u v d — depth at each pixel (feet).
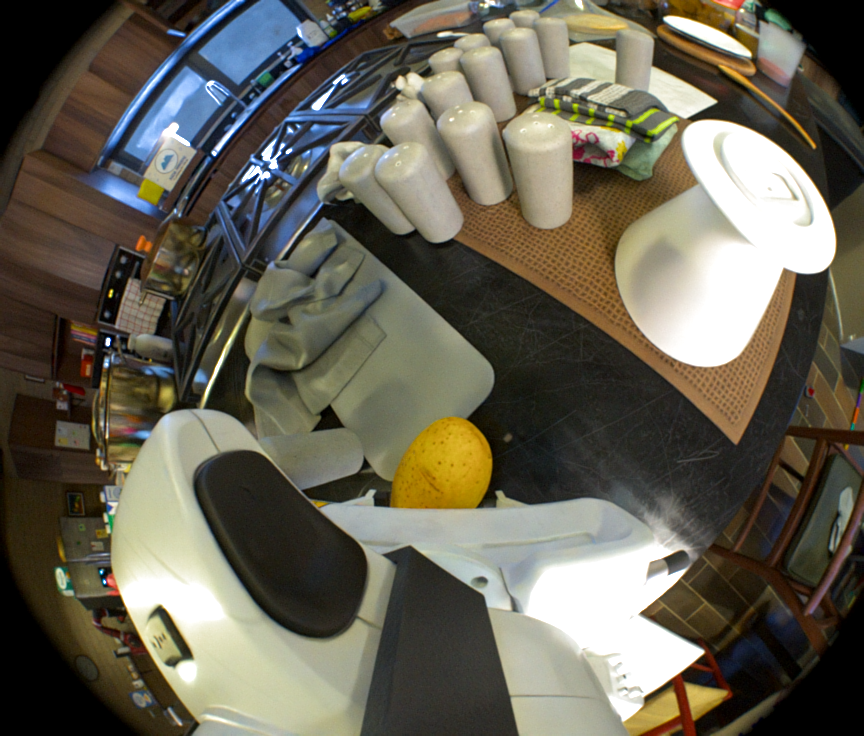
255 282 1.243
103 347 3.410
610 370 0.595
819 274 0.302
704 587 1.873
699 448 0.467
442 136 0.561
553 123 0.418
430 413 0.737
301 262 0.969
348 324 0.863
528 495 0.613
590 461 0.574
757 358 0.418
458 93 0.618
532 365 0.672
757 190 0.188
